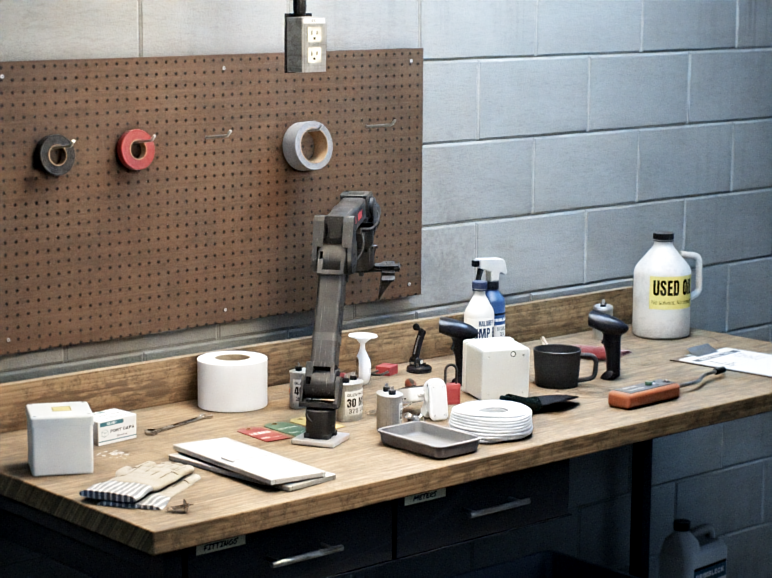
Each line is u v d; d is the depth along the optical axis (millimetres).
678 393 4367
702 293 5534
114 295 4175
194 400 4326
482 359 4310
